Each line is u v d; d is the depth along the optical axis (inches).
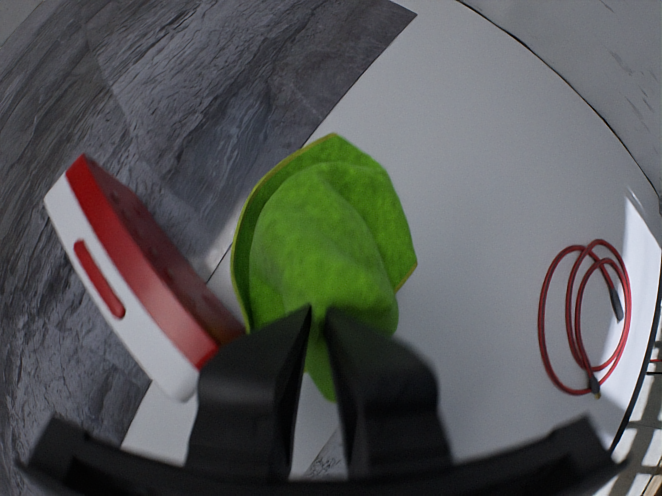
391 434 2.36
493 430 8.60
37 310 6.90
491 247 9.84
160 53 9.42
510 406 8.86
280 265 6.03
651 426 26.61
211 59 9.64
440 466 2.03
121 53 9.20
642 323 10.75
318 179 7.83
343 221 7.22
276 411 2.61
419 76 10.87
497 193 10.31
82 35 9.12
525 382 9.11
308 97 9.81
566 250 10.14
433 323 9.04
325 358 5.42
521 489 2.30
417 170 9.96
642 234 11.88
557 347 9.56
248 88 9.57
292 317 4.58
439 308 9.16
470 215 9.94
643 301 11.01
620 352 9.91
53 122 8.18
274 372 2.71
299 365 4.40
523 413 8.87
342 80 10.15
